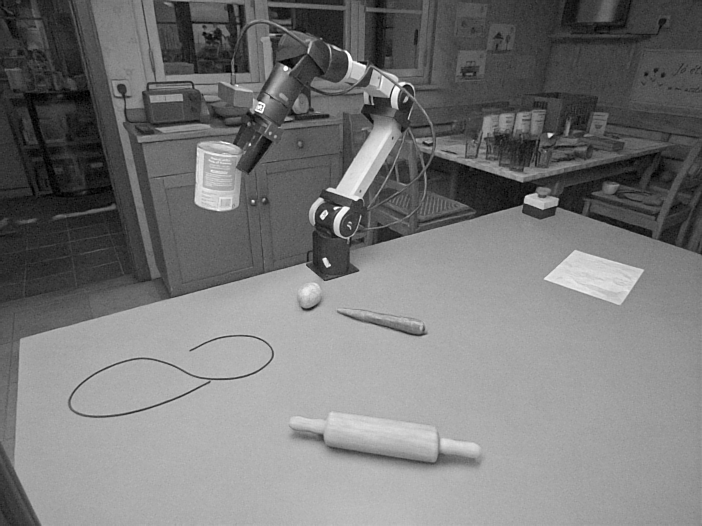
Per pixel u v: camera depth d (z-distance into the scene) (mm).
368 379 667
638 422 598
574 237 1166
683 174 2175
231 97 676
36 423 583
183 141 1992
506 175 2008
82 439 561
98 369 679
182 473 519
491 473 525
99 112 2129
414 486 508
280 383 657
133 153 2231
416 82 3102
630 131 3296
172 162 2002
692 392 651
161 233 2099
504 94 3580
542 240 1145
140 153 2005
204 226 2210
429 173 3036
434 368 692
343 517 474
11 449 1512
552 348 741
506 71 3492
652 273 988
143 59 2169
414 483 511
